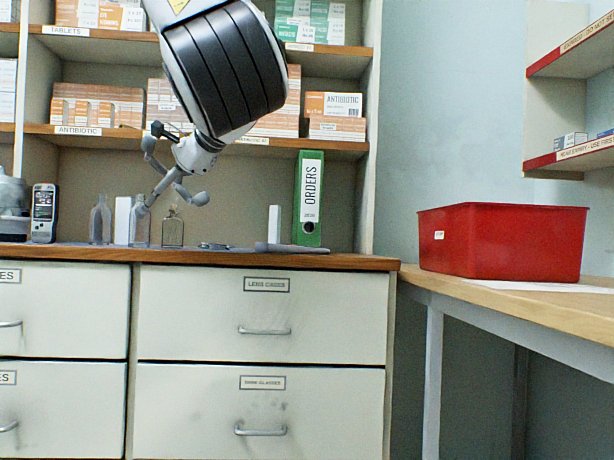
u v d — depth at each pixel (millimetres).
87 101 1177
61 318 933
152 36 1173
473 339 1461
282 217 1392
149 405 944
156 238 1366
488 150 1469
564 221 808
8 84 1163
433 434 921
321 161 1167
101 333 938
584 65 1149
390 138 1448
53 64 1291
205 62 393
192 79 392
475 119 1467
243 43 396
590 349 462
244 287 957
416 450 1447
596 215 1188
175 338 948
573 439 1242
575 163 1127
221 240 1379
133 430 960
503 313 638
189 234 1373
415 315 1449
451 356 1456
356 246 1343
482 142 1468
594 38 1003
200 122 420
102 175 1357
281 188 1392
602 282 879
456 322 1458
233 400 955
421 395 1449
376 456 974
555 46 1236
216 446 952
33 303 930
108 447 938
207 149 829
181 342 949
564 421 1282
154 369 945
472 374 1460
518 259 805
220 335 954
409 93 1453
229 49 395
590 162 1106
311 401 966
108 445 938
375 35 1212
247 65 400
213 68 394
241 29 397
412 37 1455
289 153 1315
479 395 1461
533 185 1478
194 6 416
